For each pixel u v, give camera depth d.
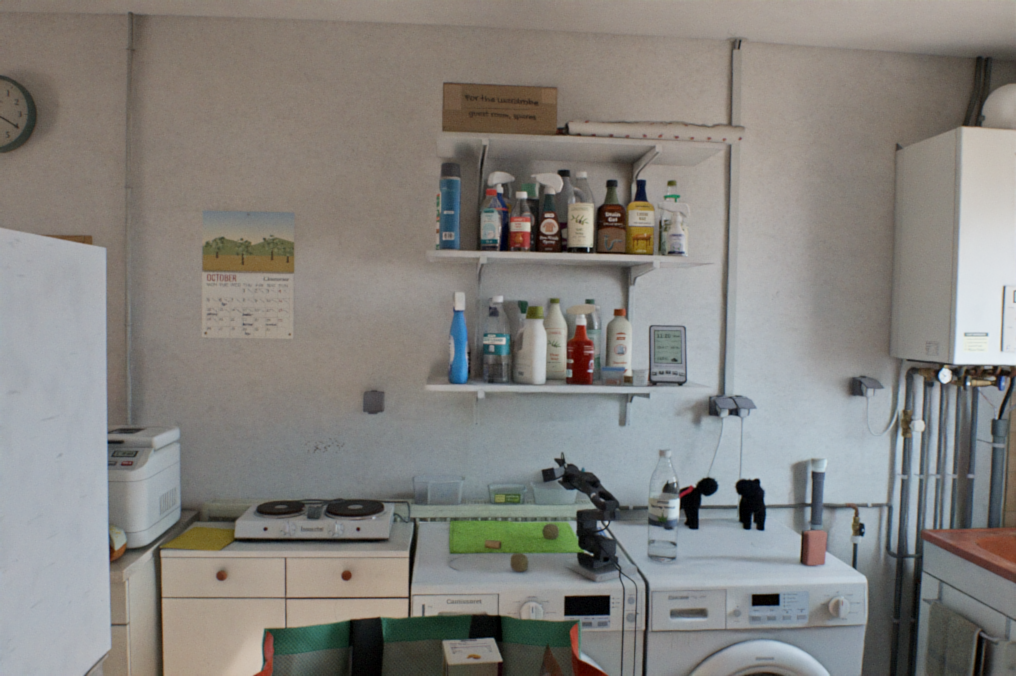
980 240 2.251
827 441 2.615
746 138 2.543
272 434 2.457
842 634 1.934
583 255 2.213
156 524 2.088
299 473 2.470
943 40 2.450
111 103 2.368
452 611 1.841
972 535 2.388
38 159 2.357
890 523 2.610
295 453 2.466
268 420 2.454
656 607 1.884
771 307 2.576
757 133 2.546
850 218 2.586
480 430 2.513
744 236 2.558
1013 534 2.399
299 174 2.427
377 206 2.452
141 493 2.004
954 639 2.185
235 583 2.073
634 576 1.931
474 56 2.457
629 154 2.349
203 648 2.073
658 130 2.193
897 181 2.572
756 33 2.454
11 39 2.333
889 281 2.608
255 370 2.443
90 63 2.357
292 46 2.407
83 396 1.569
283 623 2.089
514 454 2.526
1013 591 2.036
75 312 1.529
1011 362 2.277
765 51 2.536
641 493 2.567
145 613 1.991
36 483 1.380
